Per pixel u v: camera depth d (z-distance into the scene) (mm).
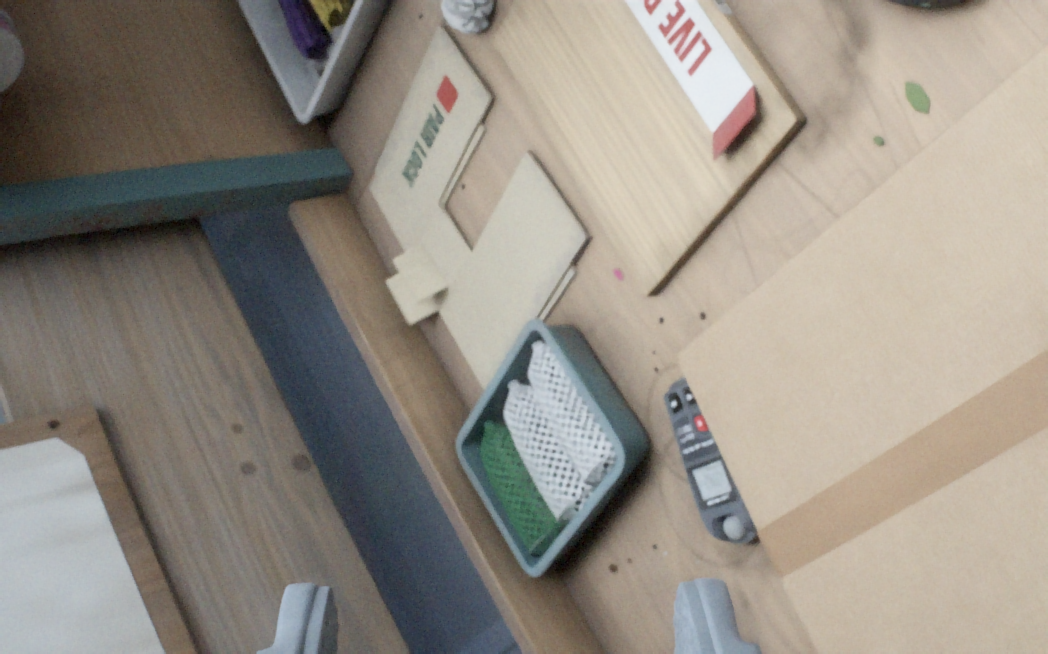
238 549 987
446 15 1000
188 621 929
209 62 1210
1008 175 561
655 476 943
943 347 603
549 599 1033
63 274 1066
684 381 879
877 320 632
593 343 971
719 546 903
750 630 893
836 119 763
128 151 1093
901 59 720
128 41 1177
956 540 615
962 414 600
